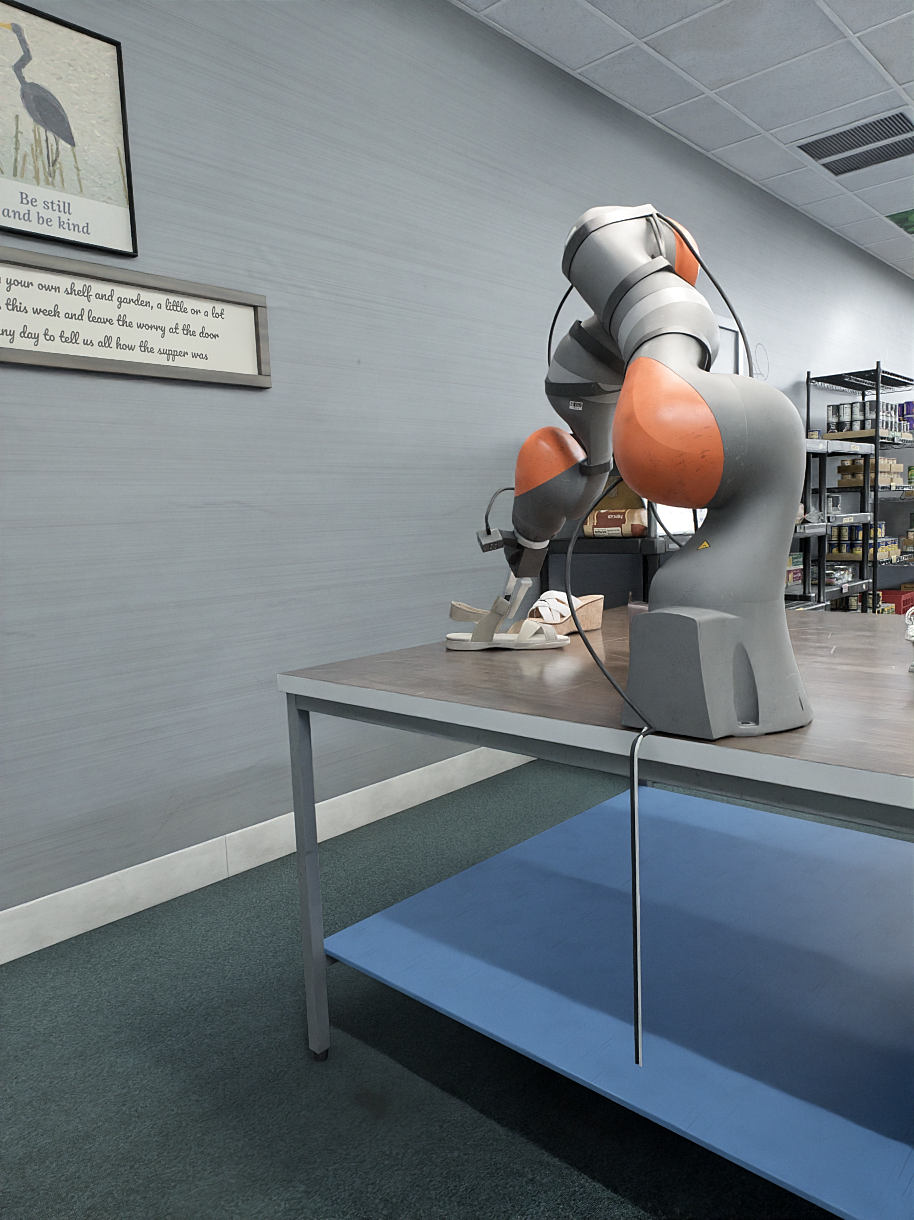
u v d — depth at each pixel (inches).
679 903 70.03
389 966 62.03
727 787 39.34
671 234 50.59
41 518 83.46
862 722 42.01
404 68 115.01
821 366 229.20
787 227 208.57
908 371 285.86
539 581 142.68
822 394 230.73
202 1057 66.70
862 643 65.09
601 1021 54.30
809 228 218.53
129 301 88.46
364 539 114.03
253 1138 57.67
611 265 48.39
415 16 115.98
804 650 63.07
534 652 67.20
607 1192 51.87
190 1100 61.75
